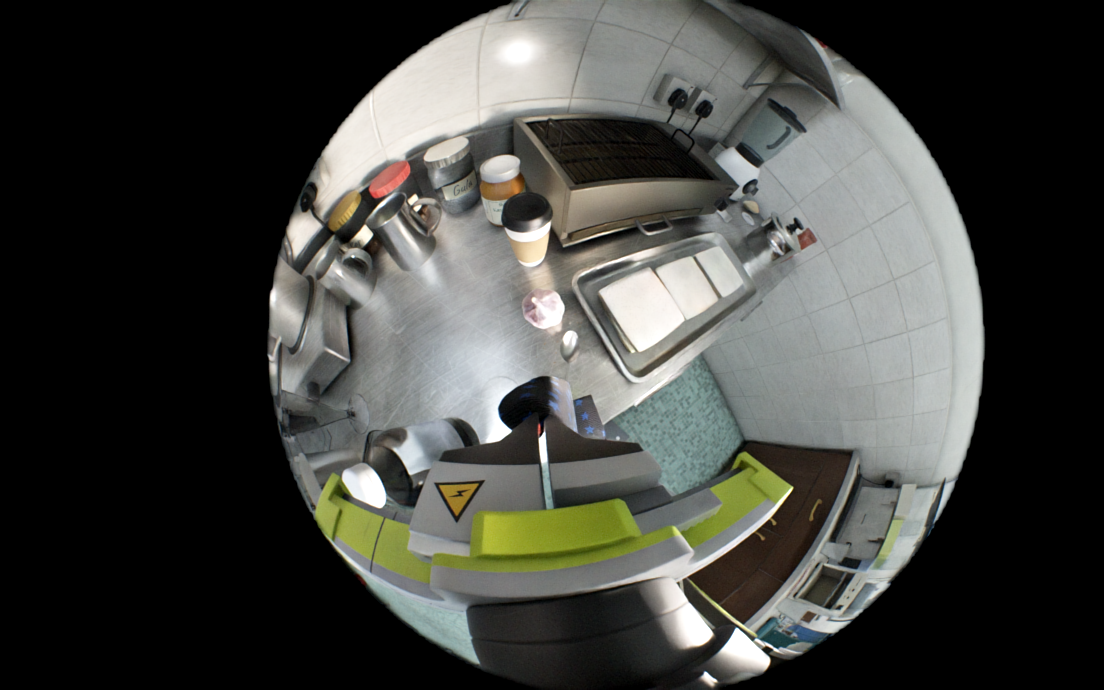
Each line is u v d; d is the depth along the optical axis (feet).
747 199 2.056
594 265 0.983
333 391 0.377
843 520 1.193
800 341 2.427
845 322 1.718
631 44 0.434
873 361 1.470
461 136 0.636
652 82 0.826
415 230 0.589
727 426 4.410
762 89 0.880
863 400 1.692
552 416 0.360
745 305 1.303
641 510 0.179
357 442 0.406
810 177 1.283
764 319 2.841
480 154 0.839
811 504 1.752
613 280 1.086
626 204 0.890
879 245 0.987
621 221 1.030
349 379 0.460
